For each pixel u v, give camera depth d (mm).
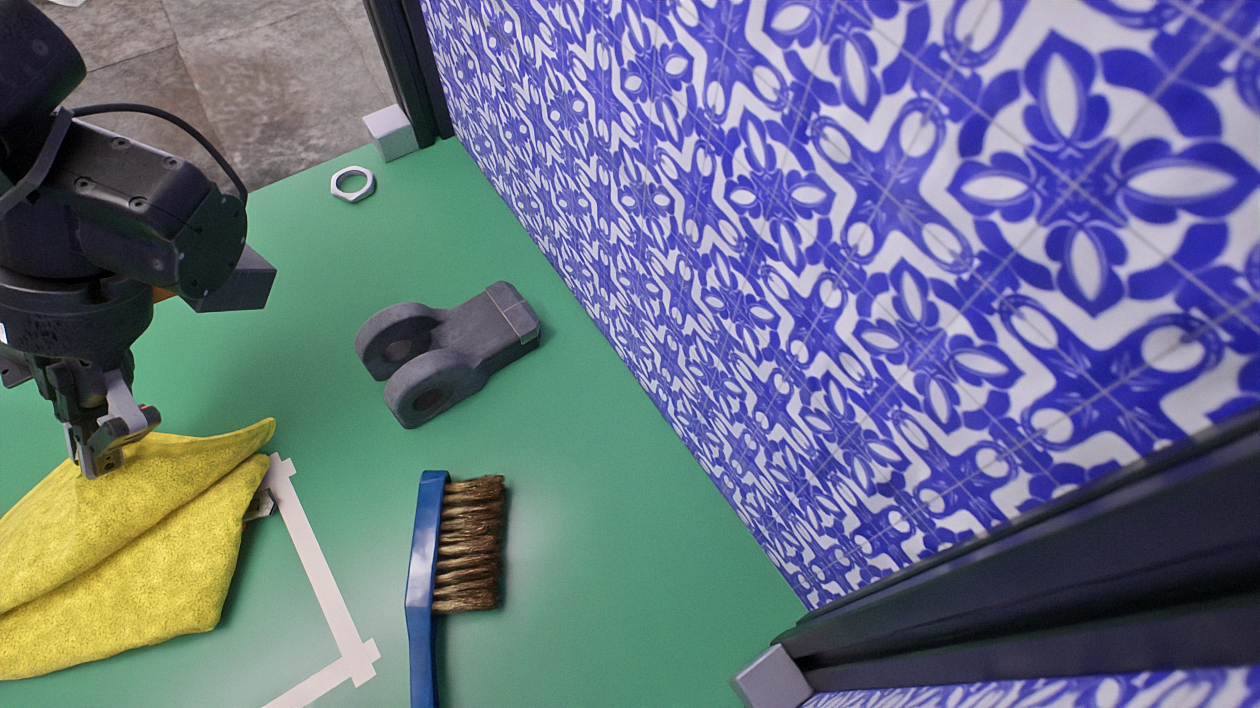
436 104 668
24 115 268
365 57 2095
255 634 474
